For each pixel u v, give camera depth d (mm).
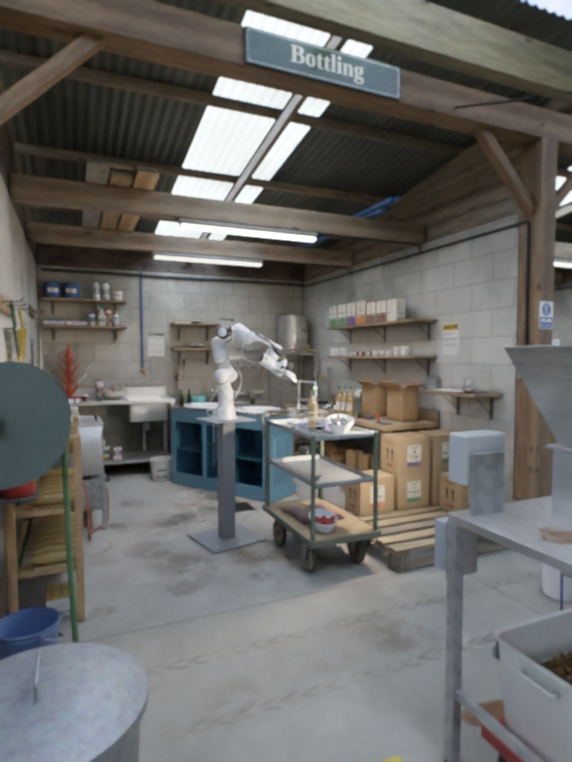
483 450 1696
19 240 3968
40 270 5933
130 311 6363
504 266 3921
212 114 3805
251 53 2679
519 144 3707
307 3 1634
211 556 3543
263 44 2703
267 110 3693
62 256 6020
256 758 1769
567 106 3595
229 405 3795
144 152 4250
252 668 2277
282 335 6816
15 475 1294
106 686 1166
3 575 2654
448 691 1726
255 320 7042
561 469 1612
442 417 4619
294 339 6765
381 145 4374
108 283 6242
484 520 1627
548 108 3714
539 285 3635
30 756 973
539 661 1700
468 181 4269
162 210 3799
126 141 4076
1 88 3132
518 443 3832
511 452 3900
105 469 6243
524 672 1561
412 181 5101
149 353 6480
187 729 1907
